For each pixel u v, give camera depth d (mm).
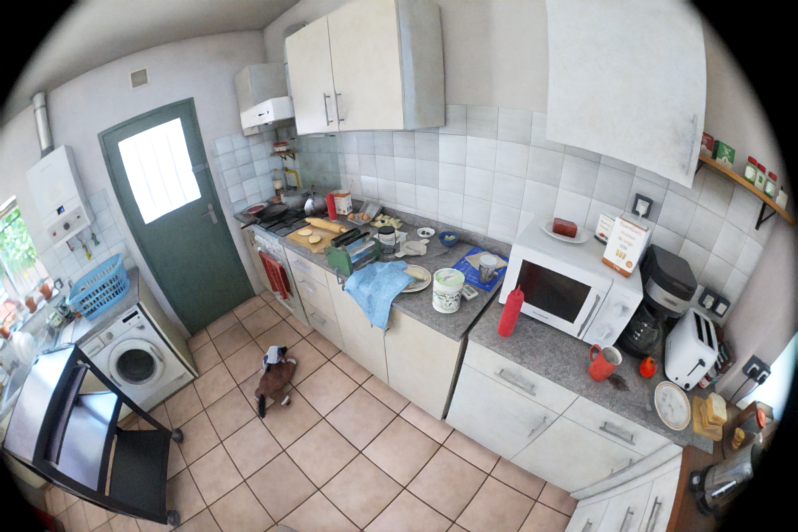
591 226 857
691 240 527
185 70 1183
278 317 2300
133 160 1235
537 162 896
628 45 263
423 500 1071
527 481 1051
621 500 497
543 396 749
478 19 667
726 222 367
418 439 1371
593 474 700
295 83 1125
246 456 1275
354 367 1832
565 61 419
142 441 1062
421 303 1006
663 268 492
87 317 985
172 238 1724
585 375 638
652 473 432
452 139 1106
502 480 1092
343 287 1266
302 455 1309
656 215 619
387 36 689
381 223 1547
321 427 1464
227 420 1471
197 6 674
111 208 1217
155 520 644
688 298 430
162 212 1591
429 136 1177
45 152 537
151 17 527
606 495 621
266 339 2086
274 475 1193
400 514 1016
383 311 1079
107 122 920
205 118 1521
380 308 1088
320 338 2074
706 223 448
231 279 2308
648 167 413
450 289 882
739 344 321
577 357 696
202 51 1186
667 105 281
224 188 1920
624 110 385
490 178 1088
